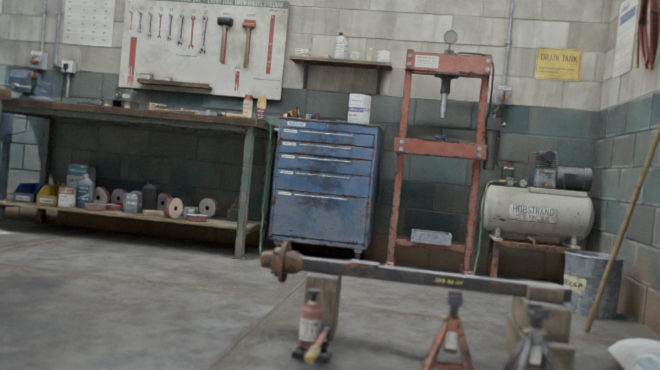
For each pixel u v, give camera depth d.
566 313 2.146
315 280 2.313
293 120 4.119
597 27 4.314
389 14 4.502
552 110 4.361
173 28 4.686
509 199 4.012
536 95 4.370
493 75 4.216
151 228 4.770
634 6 3.770
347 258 4.463
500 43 4.400
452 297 1.892
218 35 4.640
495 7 4.402
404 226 4.512
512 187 4.125
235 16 4.620
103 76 4.812
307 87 4.595
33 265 3.208
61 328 2.174
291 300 2.937
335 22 4.559
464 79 4.437
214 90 4.649
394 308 2.972
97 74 4.816
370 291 3.332
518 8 4.381
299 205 4.116
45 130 4.786
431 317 2.858
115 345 2.041
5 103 4.158
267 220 4.592
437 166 4.472
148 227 4.773
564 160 4.351
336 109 4.565
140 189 4.778
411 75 4.139
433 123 4.470
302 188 4.112
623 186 3.654
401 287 3.533
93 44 4.809
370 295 3.226
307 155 4.105
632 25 3.770
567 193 4.009
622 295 3.494
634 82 3.645
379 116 4.524
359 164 4.059
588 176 3.997
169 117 4.006
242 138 4.669
